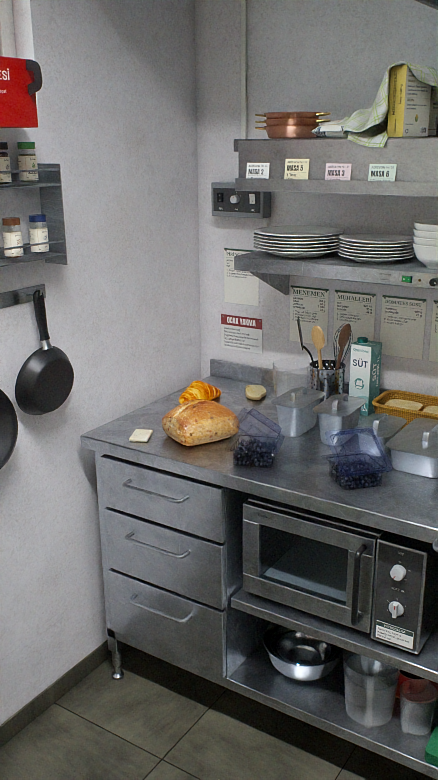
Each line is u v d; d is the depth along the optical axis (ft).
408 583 5.907
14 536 6.966
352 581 6.183
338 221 7.681
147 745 7.254
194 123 8.239
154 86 7.581
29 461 6.971
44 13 6.261
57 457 7.280
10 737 7.332
